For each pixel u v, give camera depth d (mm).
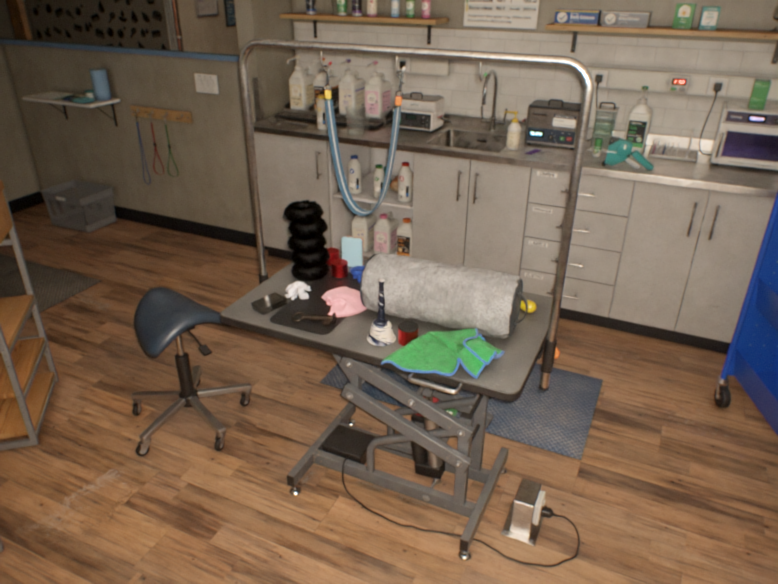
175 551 2122
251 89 3876
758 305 2609
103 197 4666
